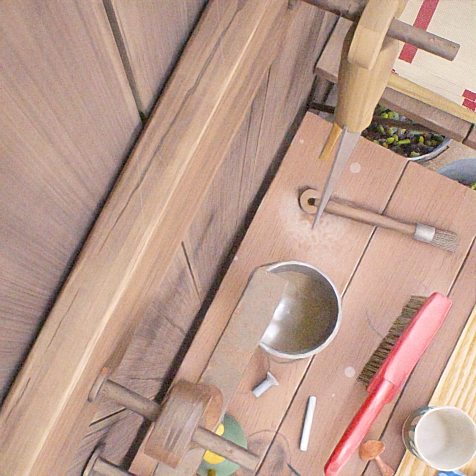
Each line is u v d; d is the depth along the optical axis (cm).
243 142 54.7
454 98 83.5
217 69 23.7
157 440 25.3
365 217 94.5
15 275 19.1
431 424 92.9
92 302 23.2
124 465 101.7
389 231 96.1
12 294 19.6
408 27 27.0
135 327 29.8
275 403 94.6
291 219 96.2
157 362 73.8
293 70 65.6
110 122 20.8
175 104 23.6
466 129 85.6
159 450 25.4
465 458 84.8
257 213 96.3
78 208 21.8
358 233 96.1
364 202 96.4
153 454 25.8
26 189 17.0
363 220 94.8
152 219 23.4
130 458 107.5
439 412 91.3
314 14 60.2
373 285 95.7
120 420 65.3
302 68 73.7
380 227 96.2
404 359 88.8
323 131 97.0
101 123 20.0
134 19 18.6
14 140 15.1
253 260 95.9
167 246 27.7
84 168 20.5
